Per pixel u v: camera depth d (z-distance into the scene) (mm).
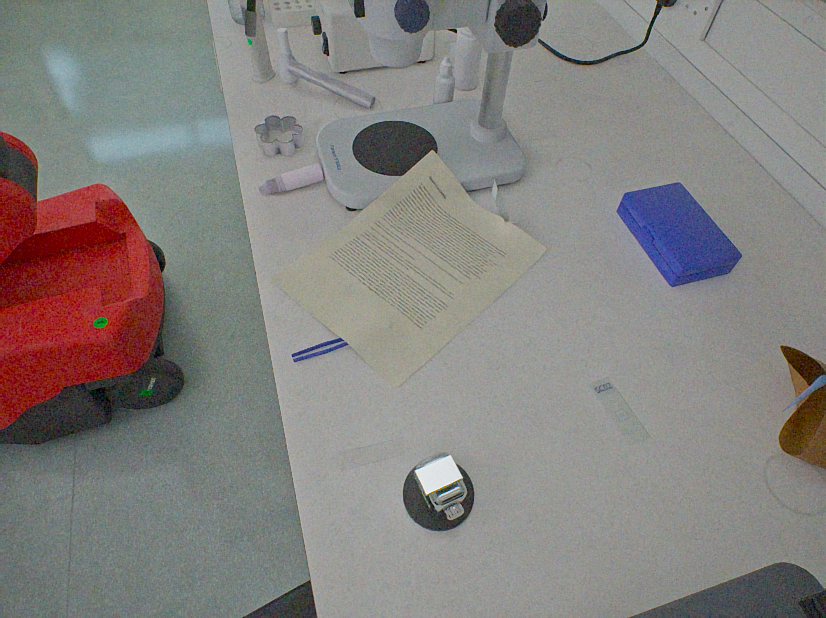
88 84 2426
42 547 1323
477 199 772
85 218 1439
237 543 1342
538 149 841
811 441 525
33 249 1432
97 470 1435
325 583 481
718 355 633
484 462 550
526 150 838
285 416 571
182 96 2398
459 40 865
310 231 725
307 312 649
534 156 831
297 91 908
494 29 647
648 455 560
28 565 1299
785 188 805
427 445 558
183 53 2596
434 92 862
